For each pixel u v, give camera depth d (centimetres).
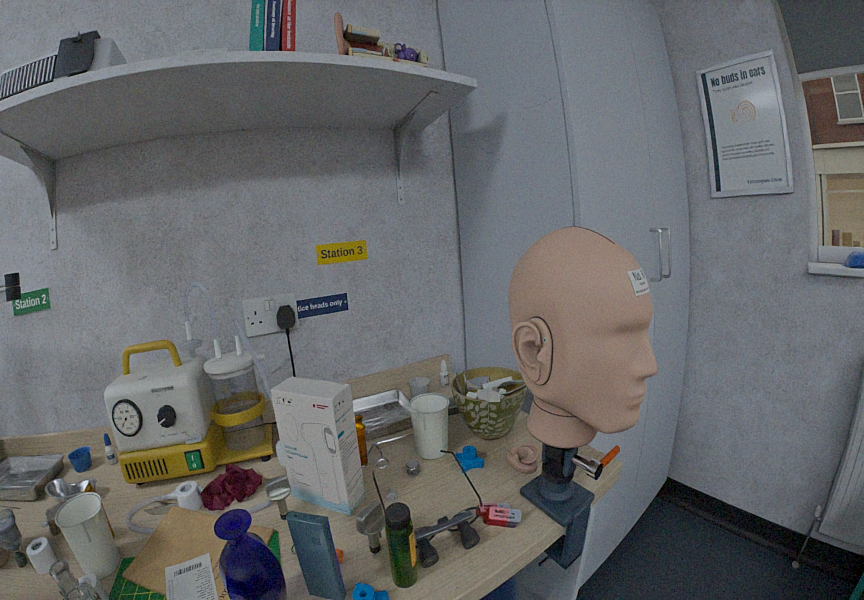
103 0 45.8
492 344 89.8
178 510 38.8
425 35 91.1
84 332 53.7
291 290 78.8
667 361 89.0
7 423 40.0
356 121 79.2
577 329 30.1
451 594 29.4
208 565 31.0
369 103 69.7
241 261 72.5
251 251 73.5
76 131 41.3
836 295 44.5
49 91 27.5
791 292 60.9
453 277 100.9
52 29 39.1
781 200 61.3
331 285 83.5
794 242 58.5
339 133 81.5
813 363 52.7
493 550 34.7
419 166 93.1
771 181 63.4
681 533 87.4
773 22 46.9
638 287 27.5
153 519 37.4
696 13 73.2
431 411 61.8
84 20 44.1
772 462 64.5
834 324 45.4
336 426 41.9
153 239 61.8
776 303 66.6
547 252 34.4
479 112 82.0
